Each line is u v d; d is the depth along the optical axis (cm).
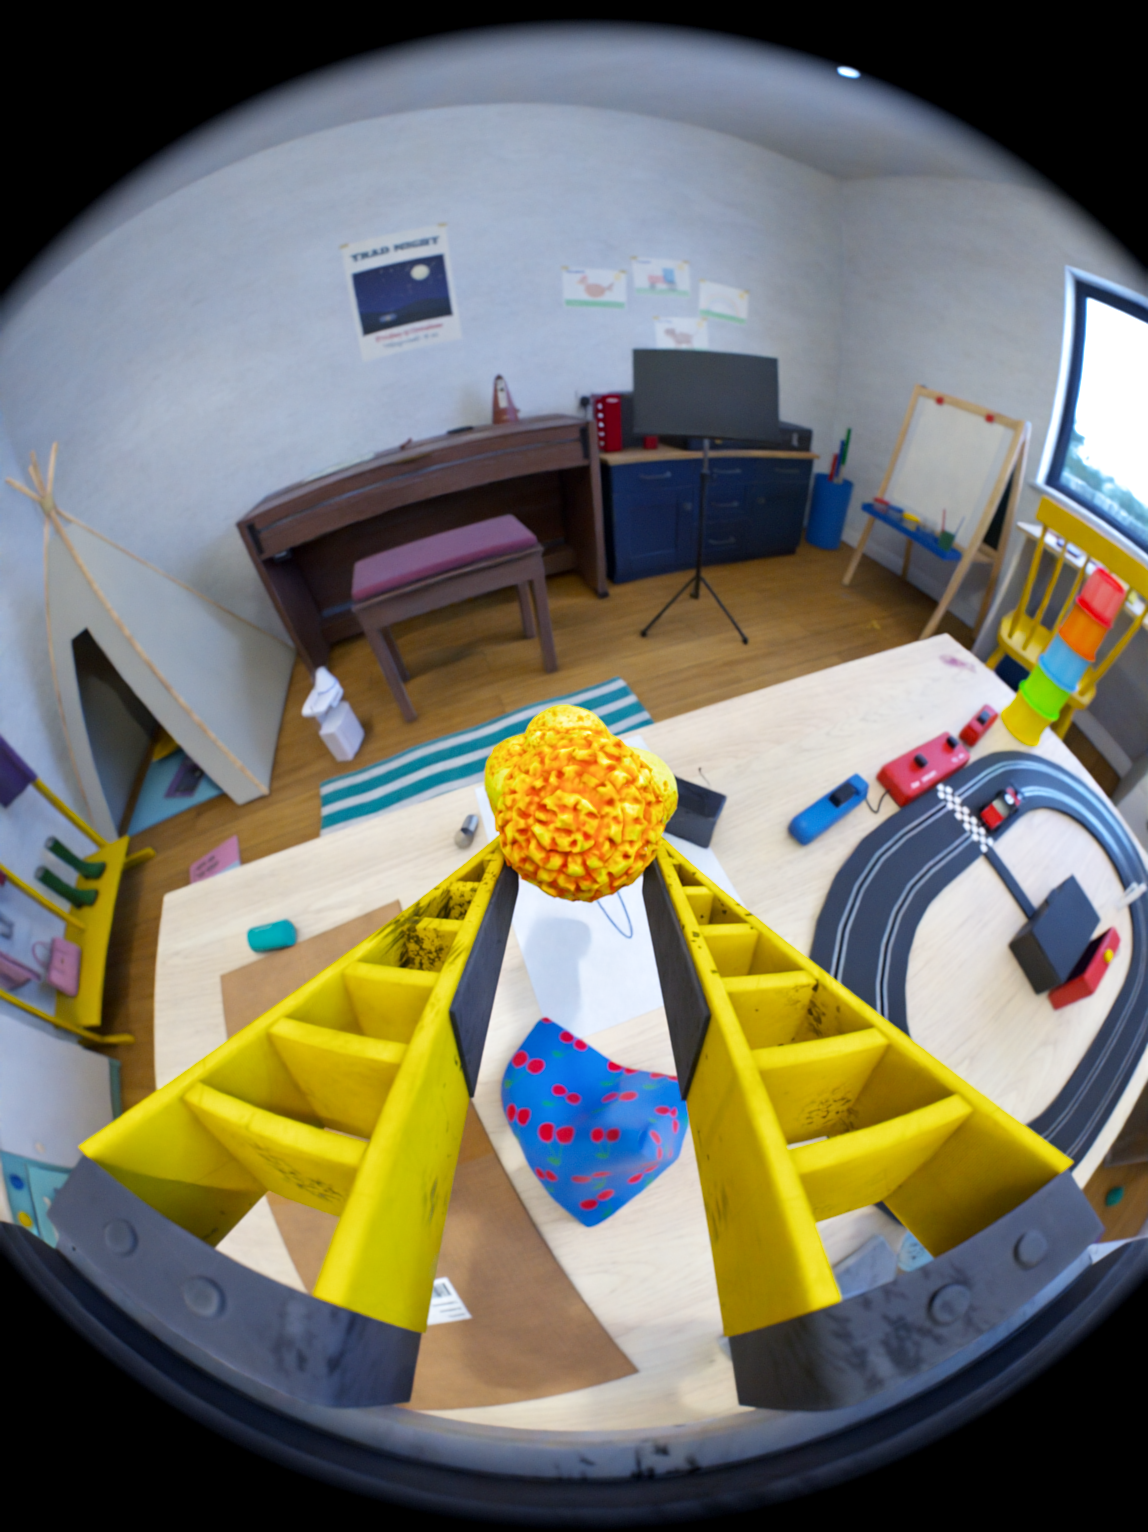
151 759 155.5
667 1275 21.8
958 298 71.4
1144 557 62.6
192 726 112.6
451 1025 5.8
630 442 156.0
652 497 169.5
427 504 168.5
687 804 46.2
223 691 130.1
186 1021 36.8
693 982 6.6
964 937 38.0
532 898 47.3
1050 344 48.5
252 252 51.6
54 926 77.6
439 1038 5.2
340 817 123.9
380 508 129.5
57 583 68.9
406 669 165.2
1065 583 107.5
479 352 128.8
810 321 139.9
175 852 119.6
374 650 124.3
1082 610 36.3
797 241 97.8
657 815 10.0
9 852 63.5
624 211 85.0
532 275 106.0
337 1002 6.0
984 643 134.0
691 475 166.0
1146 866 34.7
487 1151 30.5
